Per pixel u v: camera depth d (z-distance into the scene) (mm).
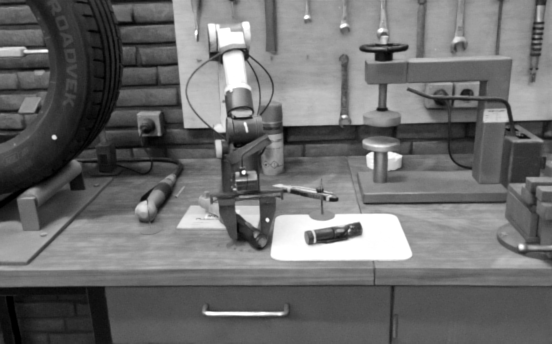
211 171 1554
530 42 1511
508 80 1211
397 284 995
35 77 1642
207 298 1051
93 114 1140
